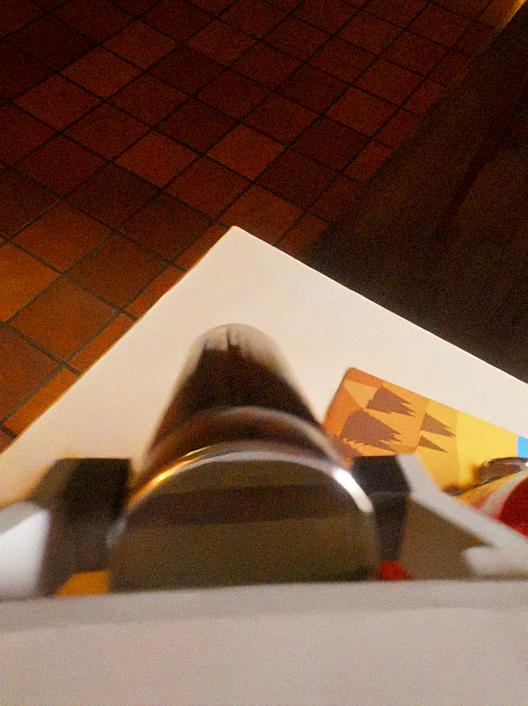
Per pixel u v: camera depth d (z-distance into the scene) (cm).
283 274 52.2
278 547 9.1
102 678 5.4
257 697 5.3
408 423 45.1
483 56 199.4
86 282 141.2
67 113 171.2
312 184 164.0
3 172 157.6
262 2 206.8
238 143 170.5
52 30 188.5
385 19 207.1
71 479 10.0
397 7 210.9
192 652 5.7
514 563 8.4
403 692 5.5
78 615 6.1
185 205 156.7
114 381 45.5
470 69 195.5
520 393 47.4
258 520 8.9
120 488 10.7
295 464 8.8
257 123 175.5
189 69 186.2
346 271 148.6
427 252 153.7
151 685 5.4
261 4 206.2
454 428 45.1
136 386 45.4
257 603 6.4
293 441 8.9
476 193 166.2
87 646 5.7
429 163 171.5
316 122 177.6
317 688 5.4
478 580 7.1
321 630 6.1
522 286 149.7
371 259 151.2
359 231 156.0
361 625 6.2
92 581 37.9
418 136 177.3
